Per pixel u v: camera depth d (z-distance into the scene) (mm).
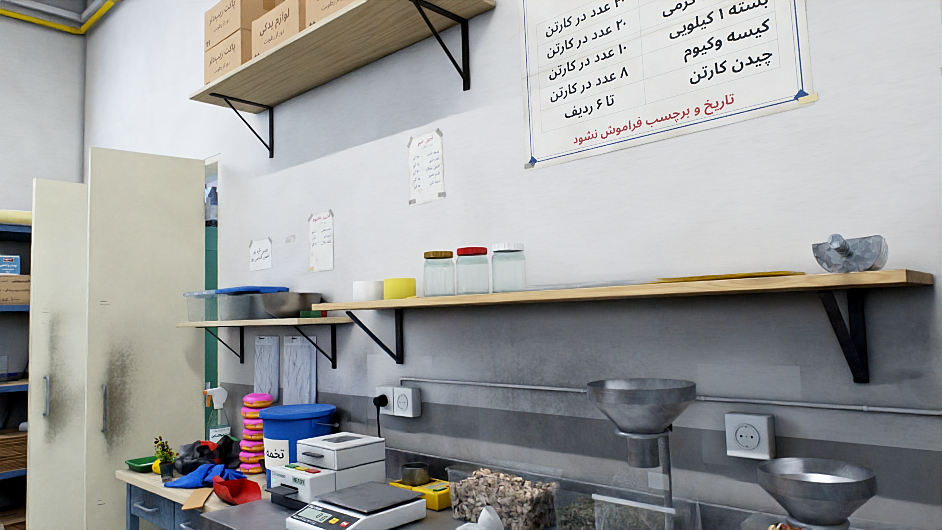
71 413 3161
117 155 2657
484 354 1804
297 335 2430
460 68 1908
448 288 1907
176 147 3212
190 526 2061
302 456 1839
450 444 1879
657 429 1010
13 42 3924
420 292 1987
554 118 1672
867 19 1201
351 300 2216
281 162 2550
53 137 4046
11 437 3415
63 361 3151
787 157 1287
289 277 2481
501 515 1517
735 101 1360
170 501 2166
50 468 3074
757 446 1268
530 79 1729
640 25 1515
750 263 1328
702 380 1386
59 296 3158
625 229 1524
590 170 1594
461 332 1866
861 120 1202
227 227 2827
